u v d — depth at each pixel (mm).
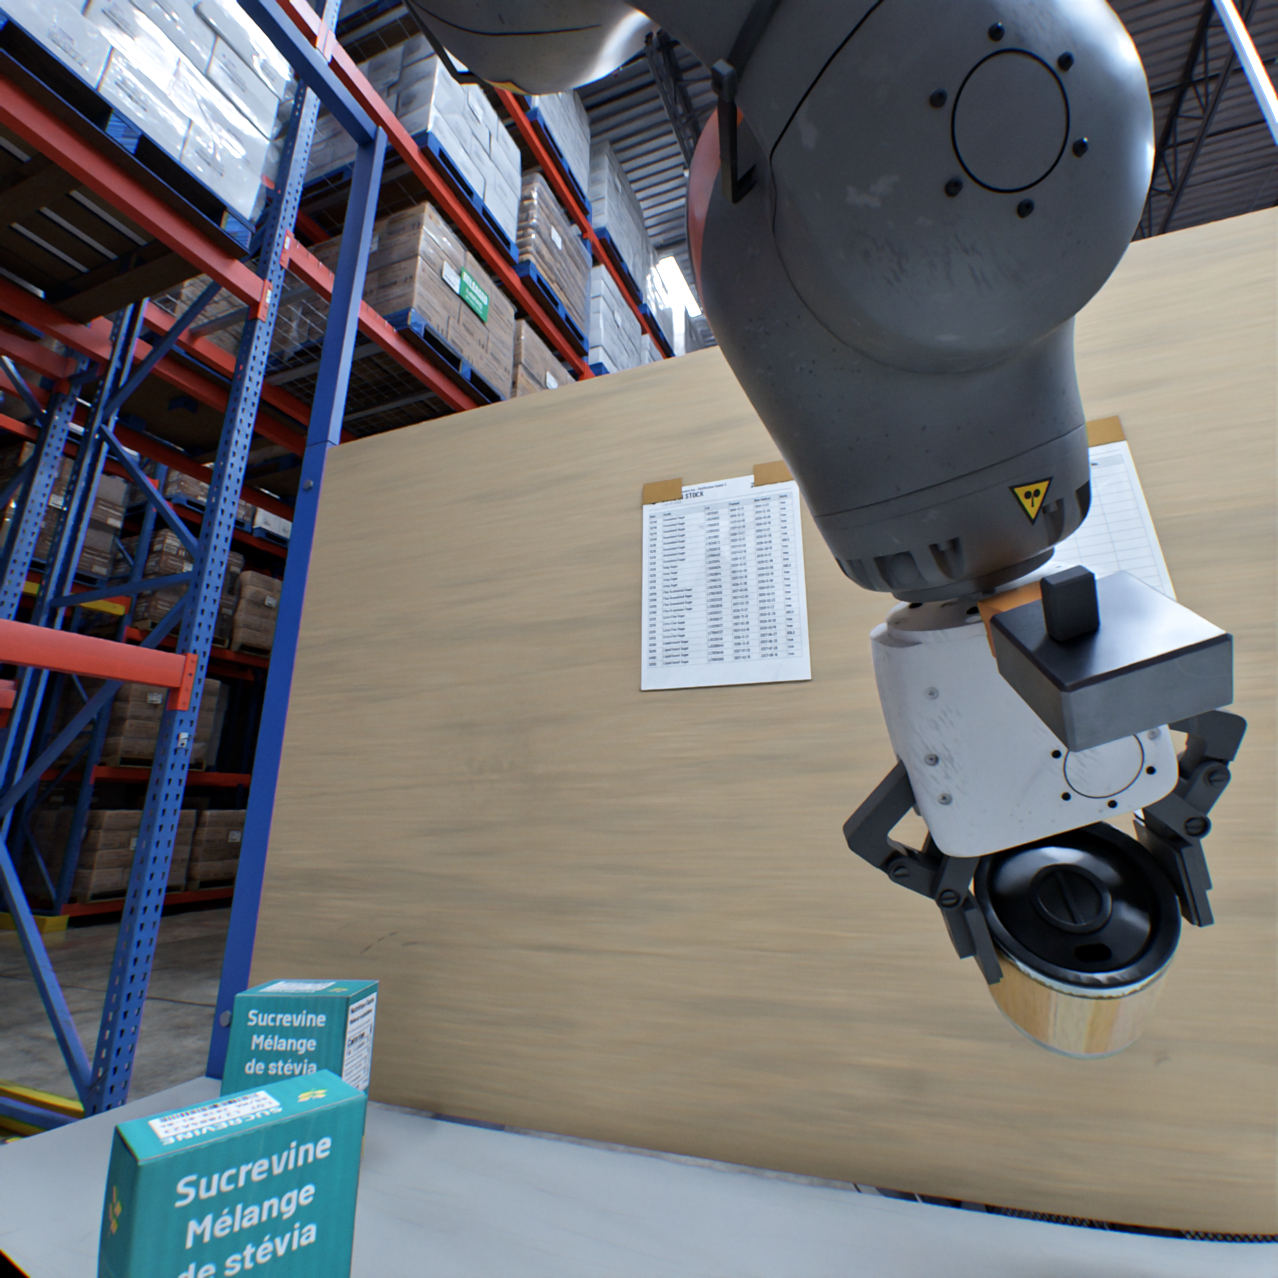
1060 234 167
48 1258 358
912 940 470
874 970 474
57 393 3268
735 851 531
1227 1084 391
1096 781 257
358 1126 302
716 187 217
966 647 251
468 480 744
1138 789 258
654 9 170
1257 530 464
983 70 153
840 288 176
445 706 670
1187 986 410
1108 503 503
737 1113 479
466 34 224
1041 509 218
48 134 2123
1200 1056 399
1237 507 472
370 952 623
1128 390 521
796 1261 370
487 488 731
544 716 627
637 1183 452
